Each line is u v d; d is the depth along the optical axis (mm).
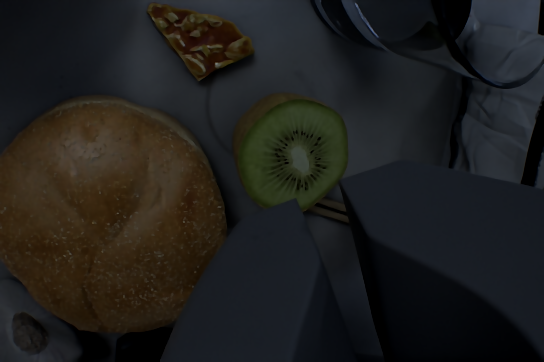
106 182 110
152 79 149
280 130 140
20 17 115
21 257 108
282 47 163
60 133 105
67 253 113
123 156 112
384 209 55
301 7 158
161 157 120
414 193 56
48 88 133
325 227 211
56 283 116
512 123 155
